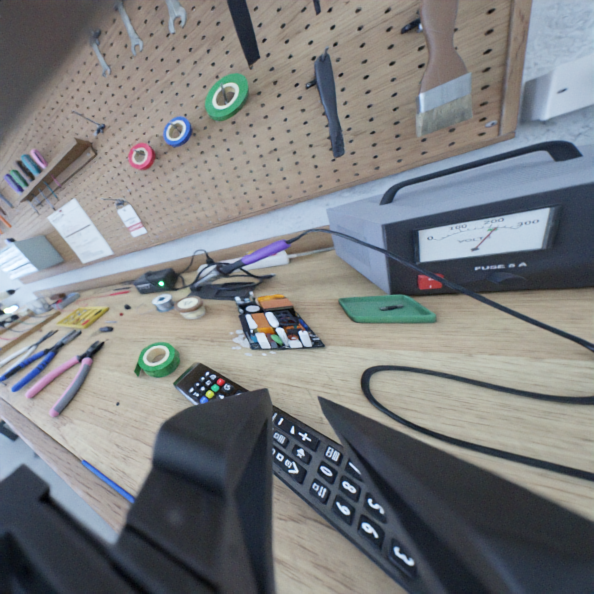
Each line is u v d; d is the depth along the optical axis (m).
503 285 0.178
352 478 0.108
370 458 0.051
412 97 0.271
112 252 0.726
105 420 0.221
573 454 0.100
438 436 0.119
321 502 0.104
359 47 0.277
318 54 0.283
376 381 0.161
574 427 0.107
